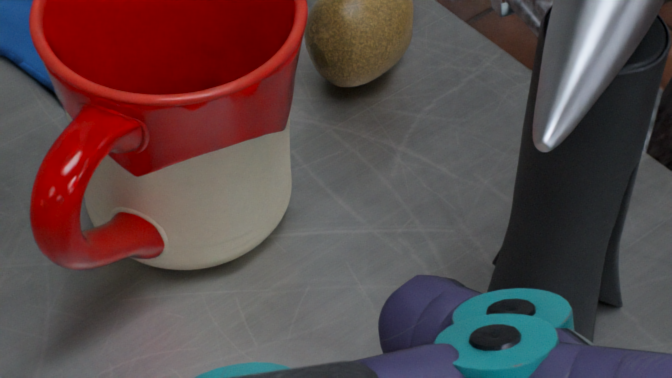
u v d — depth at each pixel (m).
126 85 0.484
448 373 0.132
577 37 0.325
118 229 0.430
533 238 0.408
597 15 0.327
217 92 0.396
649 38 0.360
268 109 0.421
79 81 0.398
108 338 0.453
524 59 1.926
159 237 0.448
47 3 0.427
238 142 0.422
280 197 0.469
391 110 0.536
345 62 0.518
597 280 0.418
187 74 0.492
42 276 0.472
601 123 0.364
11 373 0.442
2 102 0.536
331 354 0.449
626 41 0.328
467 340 0.138
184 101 0.393
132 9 0.465
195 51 0.484
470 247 0.484
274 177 0.456
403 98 0.541
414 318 0.172
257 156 0.437
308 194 0.502
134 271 0.474
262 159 0.441
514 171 0.512
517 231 0.414
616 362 0.129
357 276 0.474
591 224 0.397
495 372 0.131
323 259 0.479
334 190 0.504
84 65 0.457
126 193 0.438
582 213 0.393
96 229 0.422
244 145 0.426
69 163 0.381
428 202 0.500
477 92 0.544
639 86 0.356
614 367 0.129
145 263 0.466
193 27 0.476
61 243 0.387
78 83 0.397
